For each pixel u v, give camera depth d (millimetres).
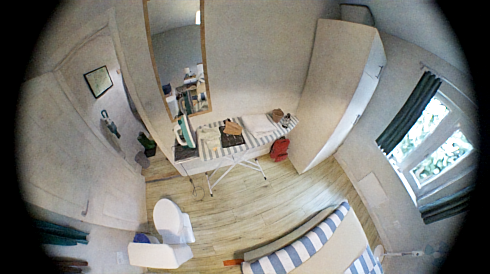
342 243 498
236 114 1144
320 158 1466
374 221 773
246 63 794
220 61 713
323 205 1264
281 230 1089
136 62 407
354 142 1375
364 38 287
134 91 526
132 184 969
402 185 452
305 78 1086
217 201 1350
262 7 441
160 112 784
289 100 1259
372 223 785
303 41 731
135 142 1485
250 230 1104
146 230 787
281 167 1740
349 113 819
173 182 1449
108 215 360
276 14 500
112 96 831
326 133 1028
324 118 1008
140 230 684
